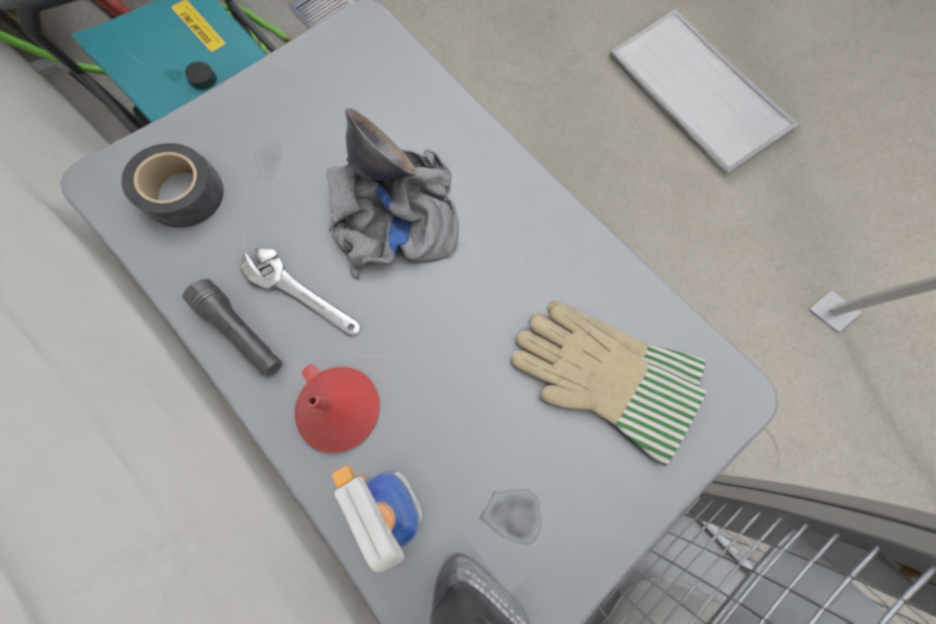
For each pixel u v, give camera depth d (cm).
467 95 84.0
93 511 38.7
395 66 85.5
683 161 165.5
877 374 145.1
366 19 88.4
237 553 49.3
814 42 178.7
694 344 71.4
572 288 73.8
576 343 68.7
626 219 159.0
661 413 66.0
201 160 74.1
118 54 124.7
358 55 86.1
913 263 155.0
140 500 42.5
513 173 79.6
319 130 81.6
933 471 138.4
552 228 76.8
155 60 124.7
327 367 69.9
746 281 153.0
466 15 182.8
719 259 155.1
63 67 151.1
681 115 168.6
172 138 80.6
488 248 75.6
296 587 55.5
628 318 72.5
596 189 162.2
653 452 65.0
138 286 81.0
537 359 68.4
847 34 179.1
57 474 38.8
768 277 153.5
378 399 67.9
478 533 63.7
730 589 124.6
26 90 132.3
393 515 48.8
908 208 160.3
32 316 51.8
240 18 142.6
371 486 56.1
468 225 76.8
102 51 124.7
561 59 177.5
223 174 78.9
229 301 70.4
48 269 60.4
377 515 44.4
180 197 72.2
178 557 41.6
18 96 120.1
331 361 70.1
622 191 162.0
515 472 65.9
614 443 67.2
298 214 77.0
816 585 76.6
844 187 162.6
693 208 160.3
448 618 46.5
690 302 150.8
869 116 170.0
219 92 83.4
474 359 70.4
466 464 66.1
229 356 70.2
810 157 165.9
